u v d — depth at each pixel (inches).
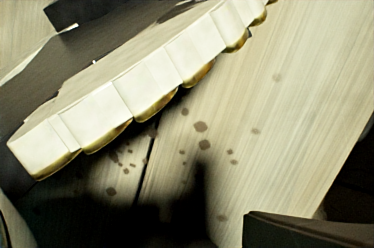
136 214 12.42
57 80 4.99
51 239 13.63
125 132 11.01
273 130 10.33
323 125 10.05
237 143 10.67
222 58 9.59
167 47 4.03
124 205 12.31
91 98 3.94
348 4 8.53
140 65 3.97
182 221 12.26
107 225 12.85
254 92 9.90
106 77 4.09
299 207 11.41
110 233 13.01
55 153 4.10
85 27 7.08
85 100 3.91
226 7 4.29
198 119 10.49
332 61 9.22
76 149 4.11
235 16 4.40
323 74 9.41
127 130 10.97
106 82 3.96
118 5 7.77
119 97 4.01
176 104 10.37
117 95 4.00
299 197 11.24
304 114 9.98
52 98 4.58
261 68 9.57
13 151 4.02
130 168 11.58
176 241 11.94
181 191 11.72
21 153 4.01
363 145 49.18
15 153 4.02
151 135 10.90
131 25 5.44
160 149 11.11
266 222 3.26
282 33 9.09
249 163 10.92
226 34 4.31
